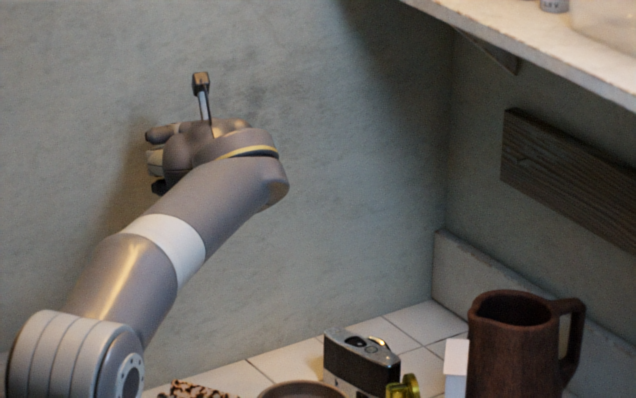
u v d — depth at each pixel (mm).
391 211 2316
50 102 1951
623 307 2096
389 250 2342
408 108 2264
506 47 1818
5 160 1945
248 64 2089
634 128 2002
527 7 1892
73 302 1449
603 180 2039
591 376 2149
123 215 2069
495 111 2224
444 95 2291
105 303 1441
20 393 1391
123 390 1401
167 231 1537
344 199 2260
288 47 2114
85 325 1406
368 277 2339
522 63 2153
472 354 2037
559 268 2187
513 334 1996
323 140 2202
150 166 1956
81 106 1976
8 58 1898
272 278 2242
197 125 1878
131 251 1488
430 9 1917
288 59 2121
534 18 1859
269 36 2091
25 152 1957
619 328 2112
